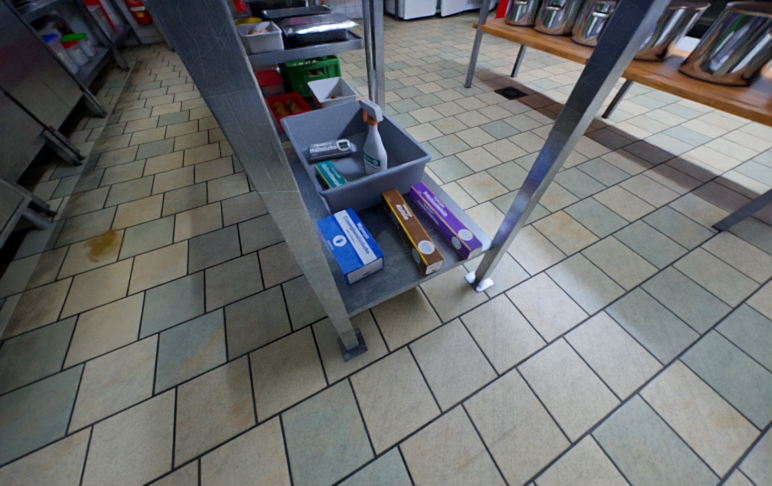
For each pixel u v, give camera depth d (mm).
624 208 1145
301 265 354
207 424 658
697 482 578
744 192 1204
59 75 1509
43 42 1485
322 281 408
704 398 680
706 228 1066
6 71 1191
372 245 666
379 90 1086
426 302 867
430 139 1550
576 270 941
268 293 896
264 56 929
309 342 787
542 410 668
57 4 1746
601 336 787
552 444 623
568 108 423
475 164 1375
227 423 659
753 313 828
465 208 1158
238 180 1312
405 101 1898
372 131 801
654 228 1069
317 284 408
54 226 1118
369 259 637
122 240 1064
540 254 989
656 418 654
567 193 1215
